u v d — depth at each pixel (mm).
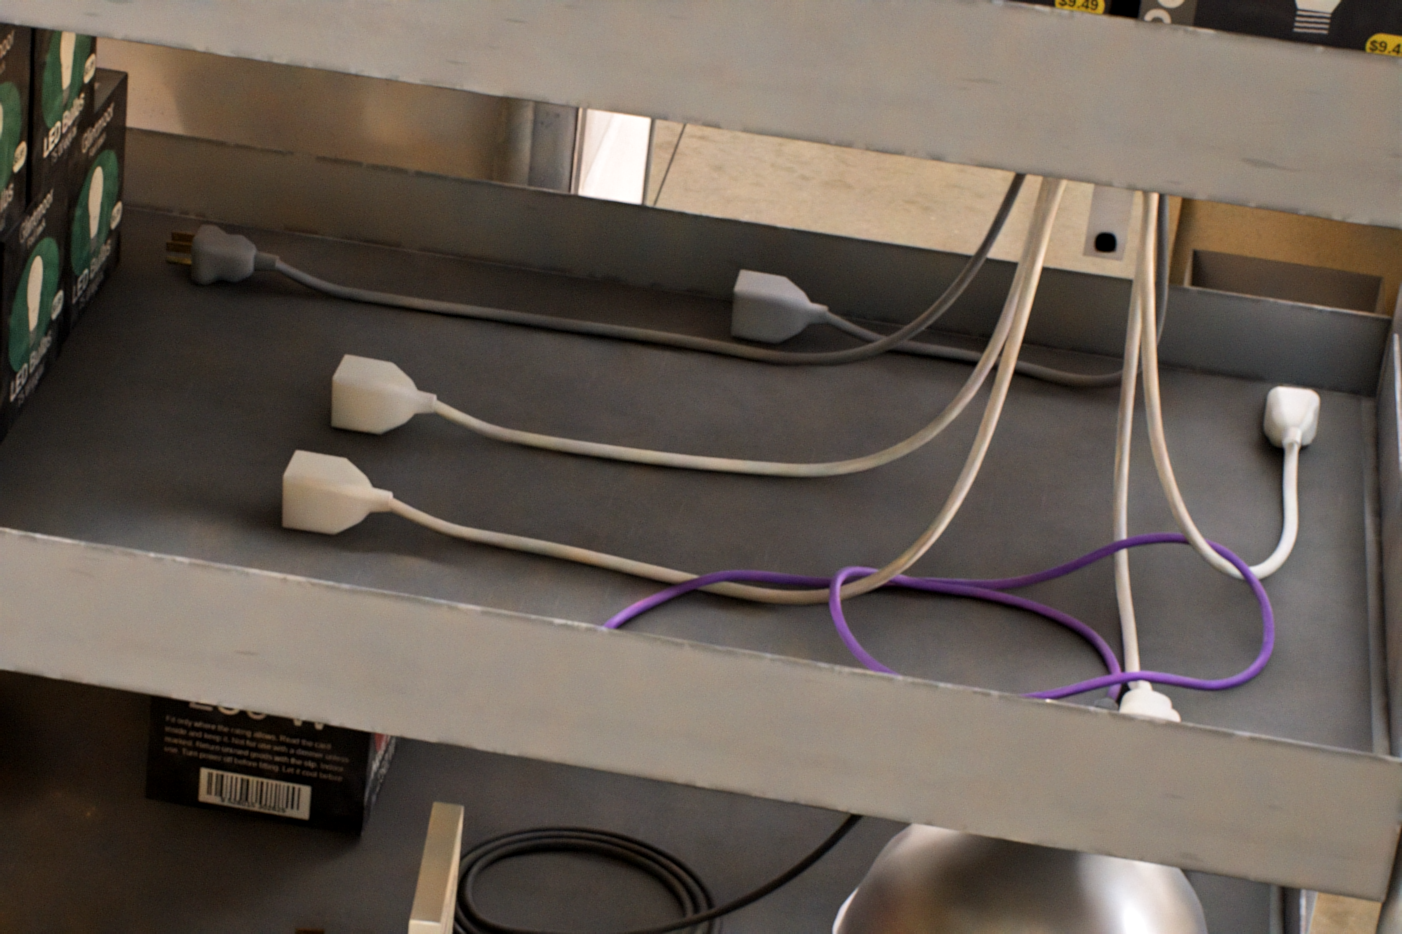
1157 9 1727
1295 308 2251
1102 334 2279
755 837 2342
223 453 2077
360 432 2112
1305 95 1673
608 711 1864
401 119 2381
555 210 2308
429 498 2051
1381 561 2083
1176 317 2266
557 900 2264
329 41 1743
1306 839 1826
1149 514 2104
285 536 2001
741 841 2336
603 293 2298
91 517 2002
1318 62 1665
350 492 1998
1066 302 2275
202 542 1988
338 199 2331
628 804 2363
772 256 2296
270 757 2292
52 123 2067
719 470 2105
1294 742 1806
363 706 1888
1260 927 2301
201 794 2312
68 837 2279
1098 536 2077
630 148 2642
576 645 1852
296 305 2248
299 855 2283
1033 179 5242
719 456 2123
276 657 1885
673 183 5126
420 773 2374
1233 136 1686
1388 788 1807
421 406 2111
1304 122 1678
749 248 2296
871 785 1856
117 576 1882
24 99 2005
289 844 2292
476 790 2362
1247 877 1840
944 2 1684
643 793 2375
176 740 2300
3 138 1976
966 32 1688
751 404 2183
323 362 2185
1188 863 1843
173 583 1878
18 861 2253
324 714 1894
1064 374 2236
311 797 2299
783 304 2244
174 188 2347
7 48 1958
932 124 1709
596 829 2325
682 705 1856
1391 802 1810
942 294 2287
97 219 2207
